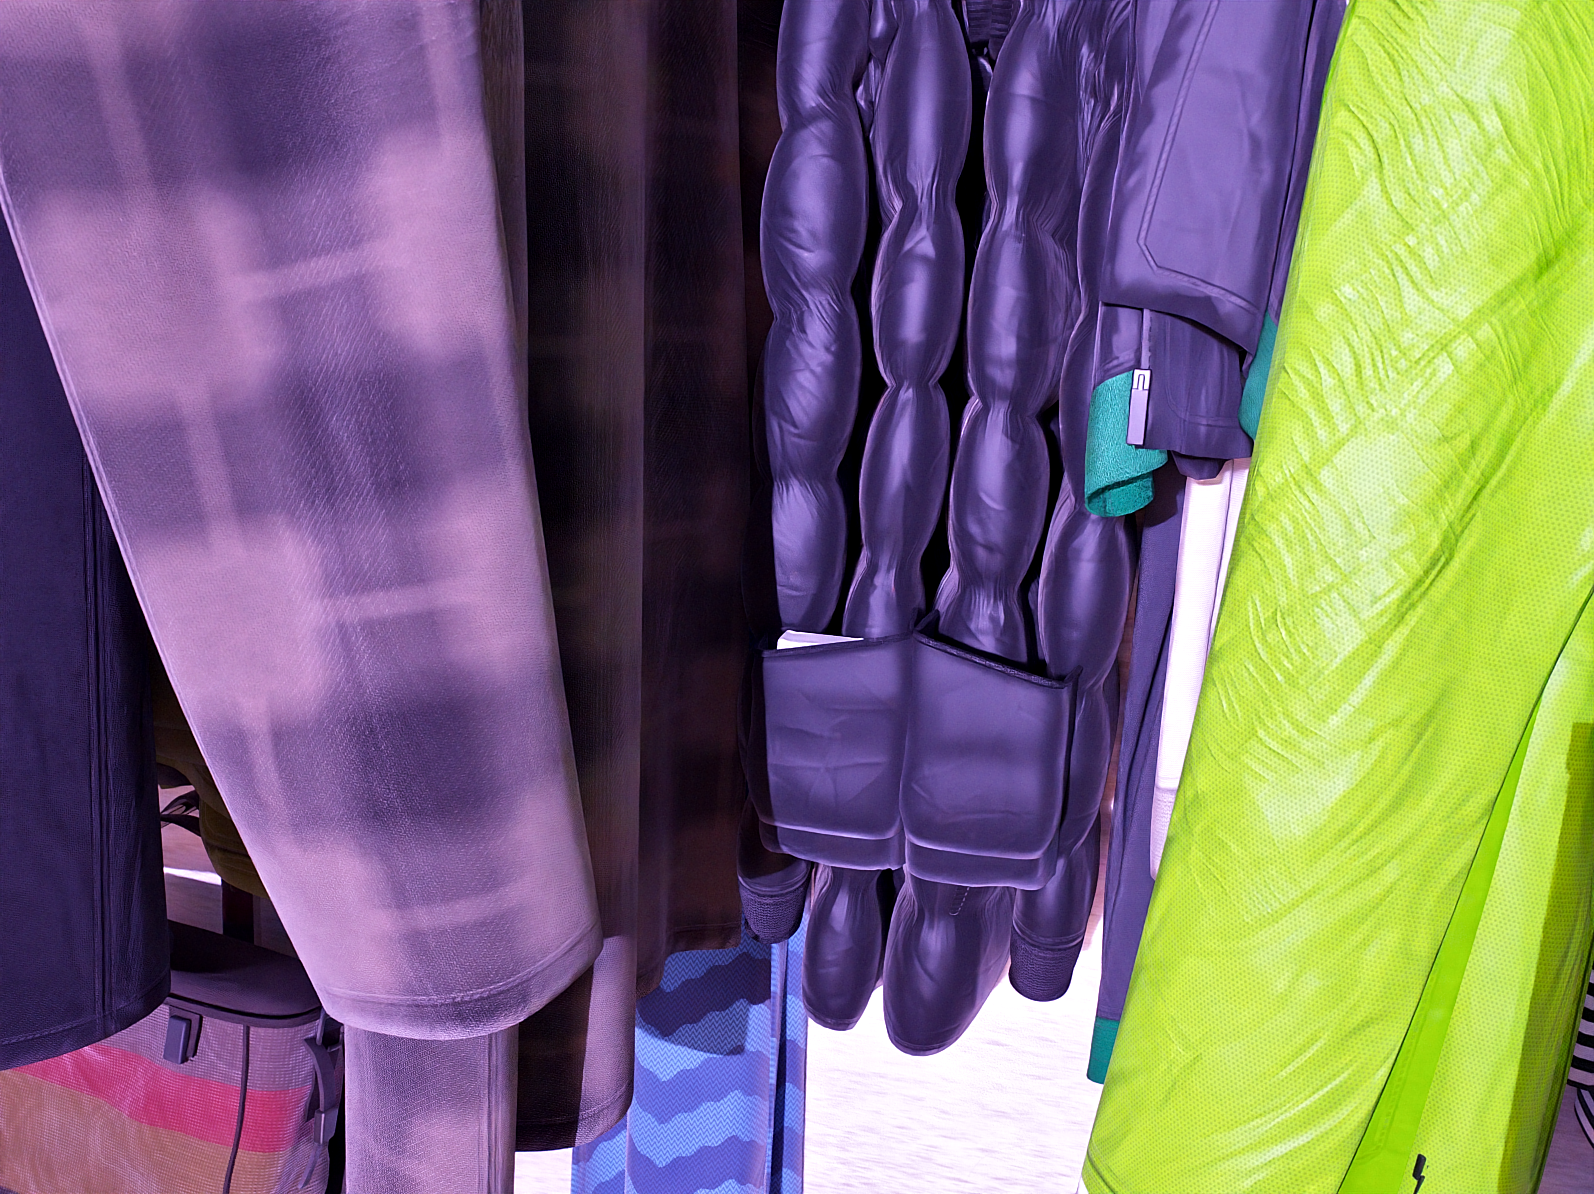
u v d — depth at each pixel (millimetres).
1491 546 580
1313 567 576
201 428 493
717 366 858
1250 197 596
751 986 1063
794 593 832
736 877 953
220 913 1230
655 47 776
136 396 479
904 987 887
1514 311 554
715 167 826
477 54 480
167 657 511
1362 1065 605
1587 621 598
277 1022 966
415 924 519
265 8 476
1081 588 790
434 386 483
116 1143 991
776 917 918
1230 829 604
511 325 500
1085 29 760
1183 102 595
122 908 769
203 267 484
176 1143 976
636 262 681
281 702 511
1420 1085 646
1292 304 581
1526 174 543
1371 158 557
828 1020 906
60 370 472
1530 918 616
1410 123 548
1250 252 600
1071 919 859
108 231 460
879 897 911
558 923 543
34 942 734
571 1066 722
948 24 771
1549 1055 635
